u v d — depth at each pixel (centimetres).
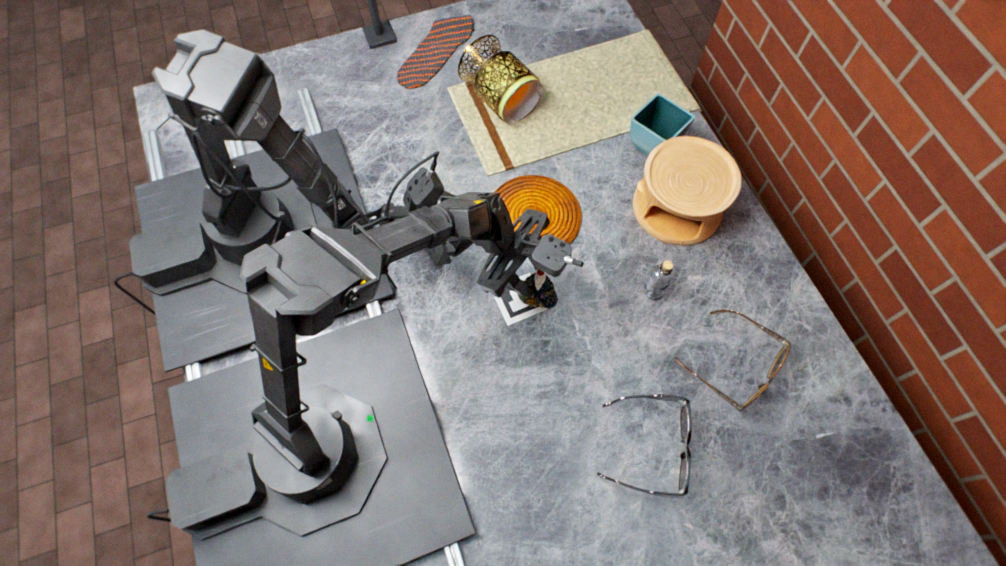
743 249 111.7
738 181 105.3
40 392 190.2
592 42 132.7
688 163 107.2
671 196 104.2
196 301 102.7
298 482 82.9
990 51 93.1
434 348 102.7
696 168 106.7
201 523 84.3
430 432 94.2
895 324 129.3
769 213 160.2
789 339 104.4
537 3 137.4
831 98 127.0
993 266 103.5
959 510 93.2
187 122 75.6
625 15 136.3
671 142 108.8
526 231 94.4
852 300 139.8
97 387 191.2
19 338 197.5
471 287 107.6
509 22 134.8
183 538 173.3
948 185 107.0
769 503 93.1
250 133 71.4
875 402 100.0
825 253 143.7
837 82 124.1
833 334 105.0
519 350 102.8
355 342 100.1
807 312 106.6
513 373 101.1
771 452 96.4
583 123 122.8
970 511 125.2
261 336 62.3
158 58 248.7
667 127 119.1
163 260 99.8
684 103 125.3
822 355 103.3
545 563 89.1
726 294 107.8
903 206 117.8
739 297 107.6
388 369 98.3
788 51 134.9
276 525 88.2
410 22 134.3
